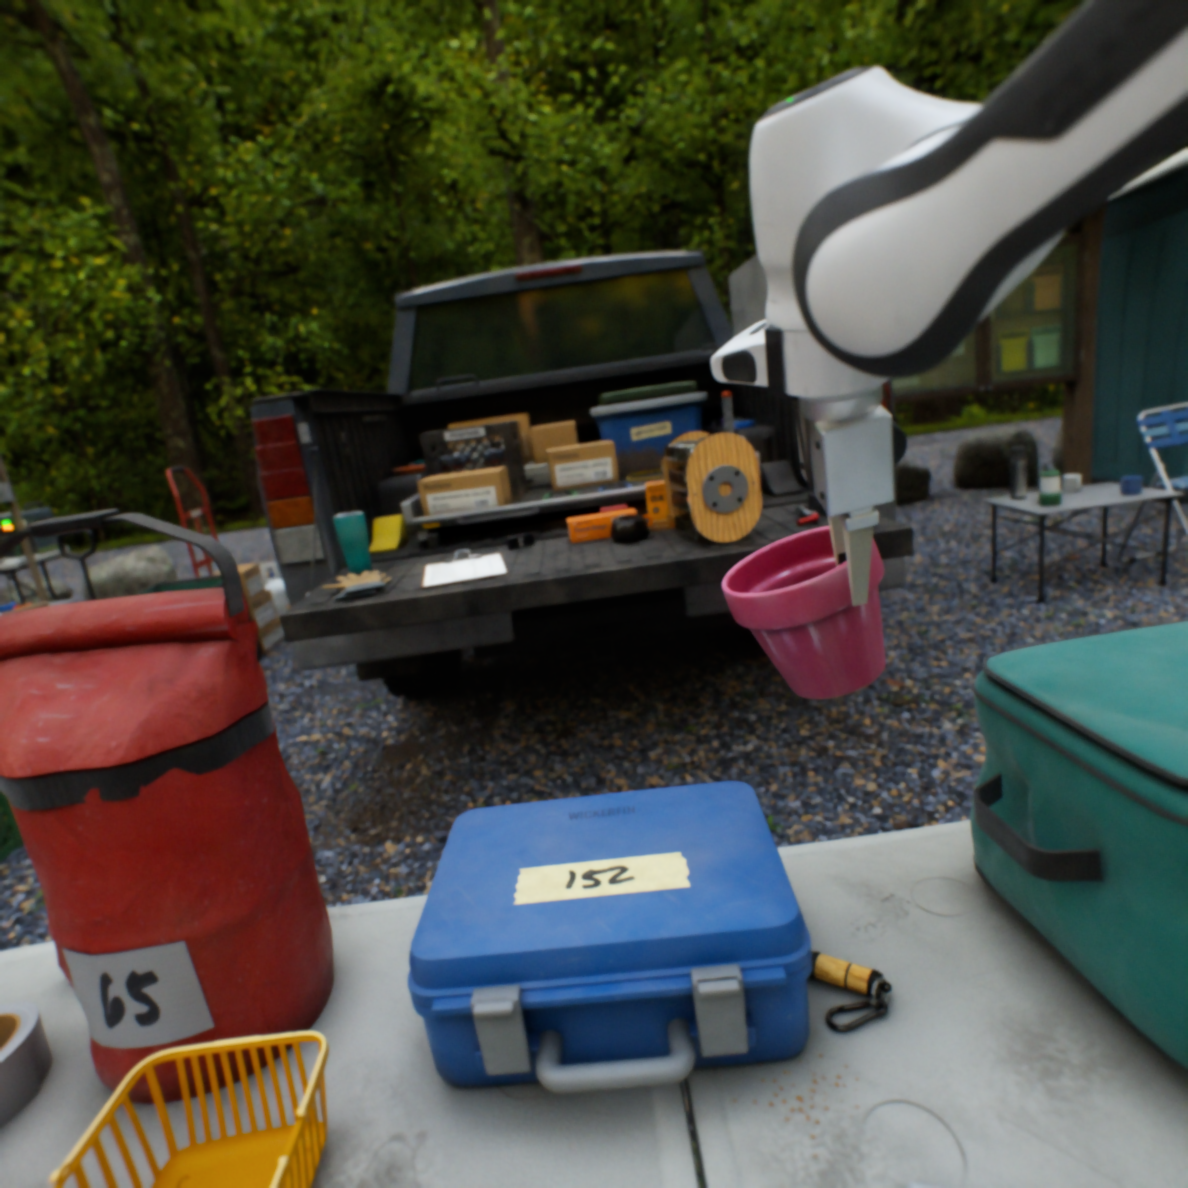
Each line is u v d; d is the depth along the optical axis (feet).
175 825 1.812
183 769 1.813
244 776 1.941
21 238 39.586
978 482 22.143
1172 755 1.569
